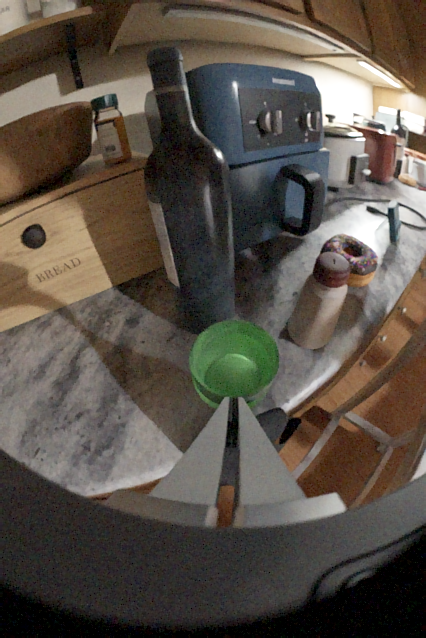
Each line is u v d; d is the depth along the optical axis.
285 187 0.322
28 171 0.238
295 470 0.528
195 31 0.376
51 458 0.163
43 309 0.346
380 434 0.482
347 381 0.848
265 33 0.376
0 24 0.163
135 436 0.186
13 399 0.225
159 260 0.391
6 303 0.310
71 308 0.359
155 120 0.376
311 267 0.332
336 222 0.419
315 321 0.204
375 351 0.904
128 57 0.433
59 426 0.197
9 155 0.208
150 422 0.198
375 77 0.581
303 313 0.215
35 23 0.189
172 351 0.267
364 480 0.406
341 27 0.244
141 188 0.313
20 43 0.221
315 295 0.193
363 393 0.517
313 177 0.268
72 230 0.303
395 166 0.517
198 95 0.229
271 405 0.188
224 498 0.577
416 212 0.383
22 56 0.279
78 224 0.303
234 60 0.522
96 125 0.263
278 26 0.292
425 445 0.078
